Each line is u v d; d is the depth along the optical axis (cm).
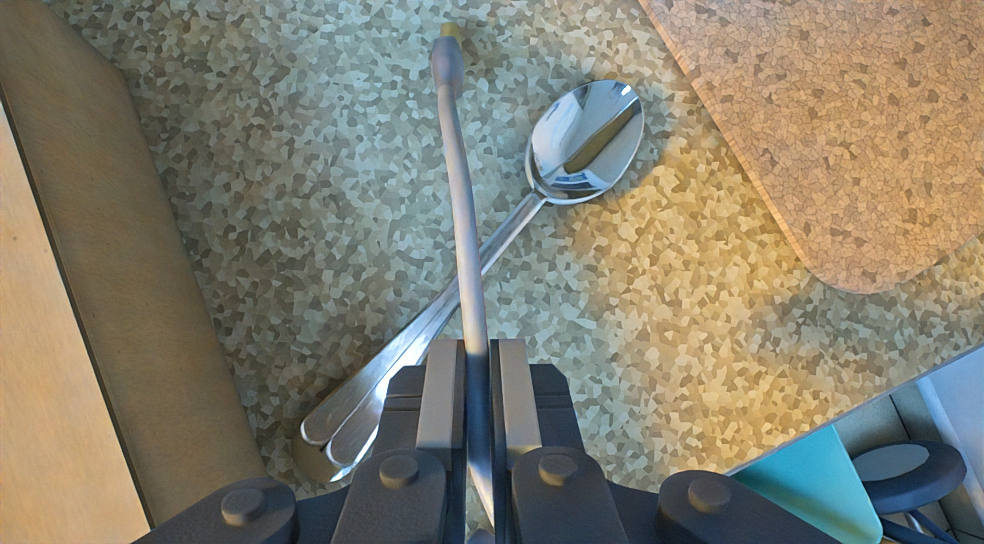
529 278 19.9
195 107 19.5
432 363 11.4
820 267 20.4
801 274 20.8
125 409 11.9
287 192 19.5
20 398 11.2
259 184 19.4
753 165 20.6
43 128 12.9
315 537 8.0
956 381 96.3
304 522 8.3
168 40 19.6
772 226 20.8
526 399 10.3
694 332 20.2
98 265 13.0
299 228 19.4
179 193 19.2
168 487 12.3
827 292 20.8
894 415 110.7
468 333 11.8
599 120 20.4
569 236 20.2
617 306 20.1
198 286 18.7
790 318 20.6
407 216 19.8
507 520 9.1
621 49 21.0
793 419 20.2
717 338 20.3
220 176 19.4
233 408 17.6
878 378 20.6
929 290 21.1
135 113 19.0
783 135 20.8
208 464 14.5
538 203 19.3
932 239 20.9
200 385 15.9
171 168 19.2
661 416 19.8
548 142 20.1
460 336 19.5
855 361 20.6
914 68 21.5
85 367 11.3
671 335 20.1
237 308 19.0
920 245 20.8
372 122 20.0
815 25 21.3
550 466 8.4
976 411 94.9
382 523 7.6
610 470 19.5
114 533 11.1
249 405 18.7
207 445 14.9
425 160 20.0
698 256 20.5
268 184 19.5
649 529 8.2
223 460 15.5
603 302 20.0
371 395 18.3
